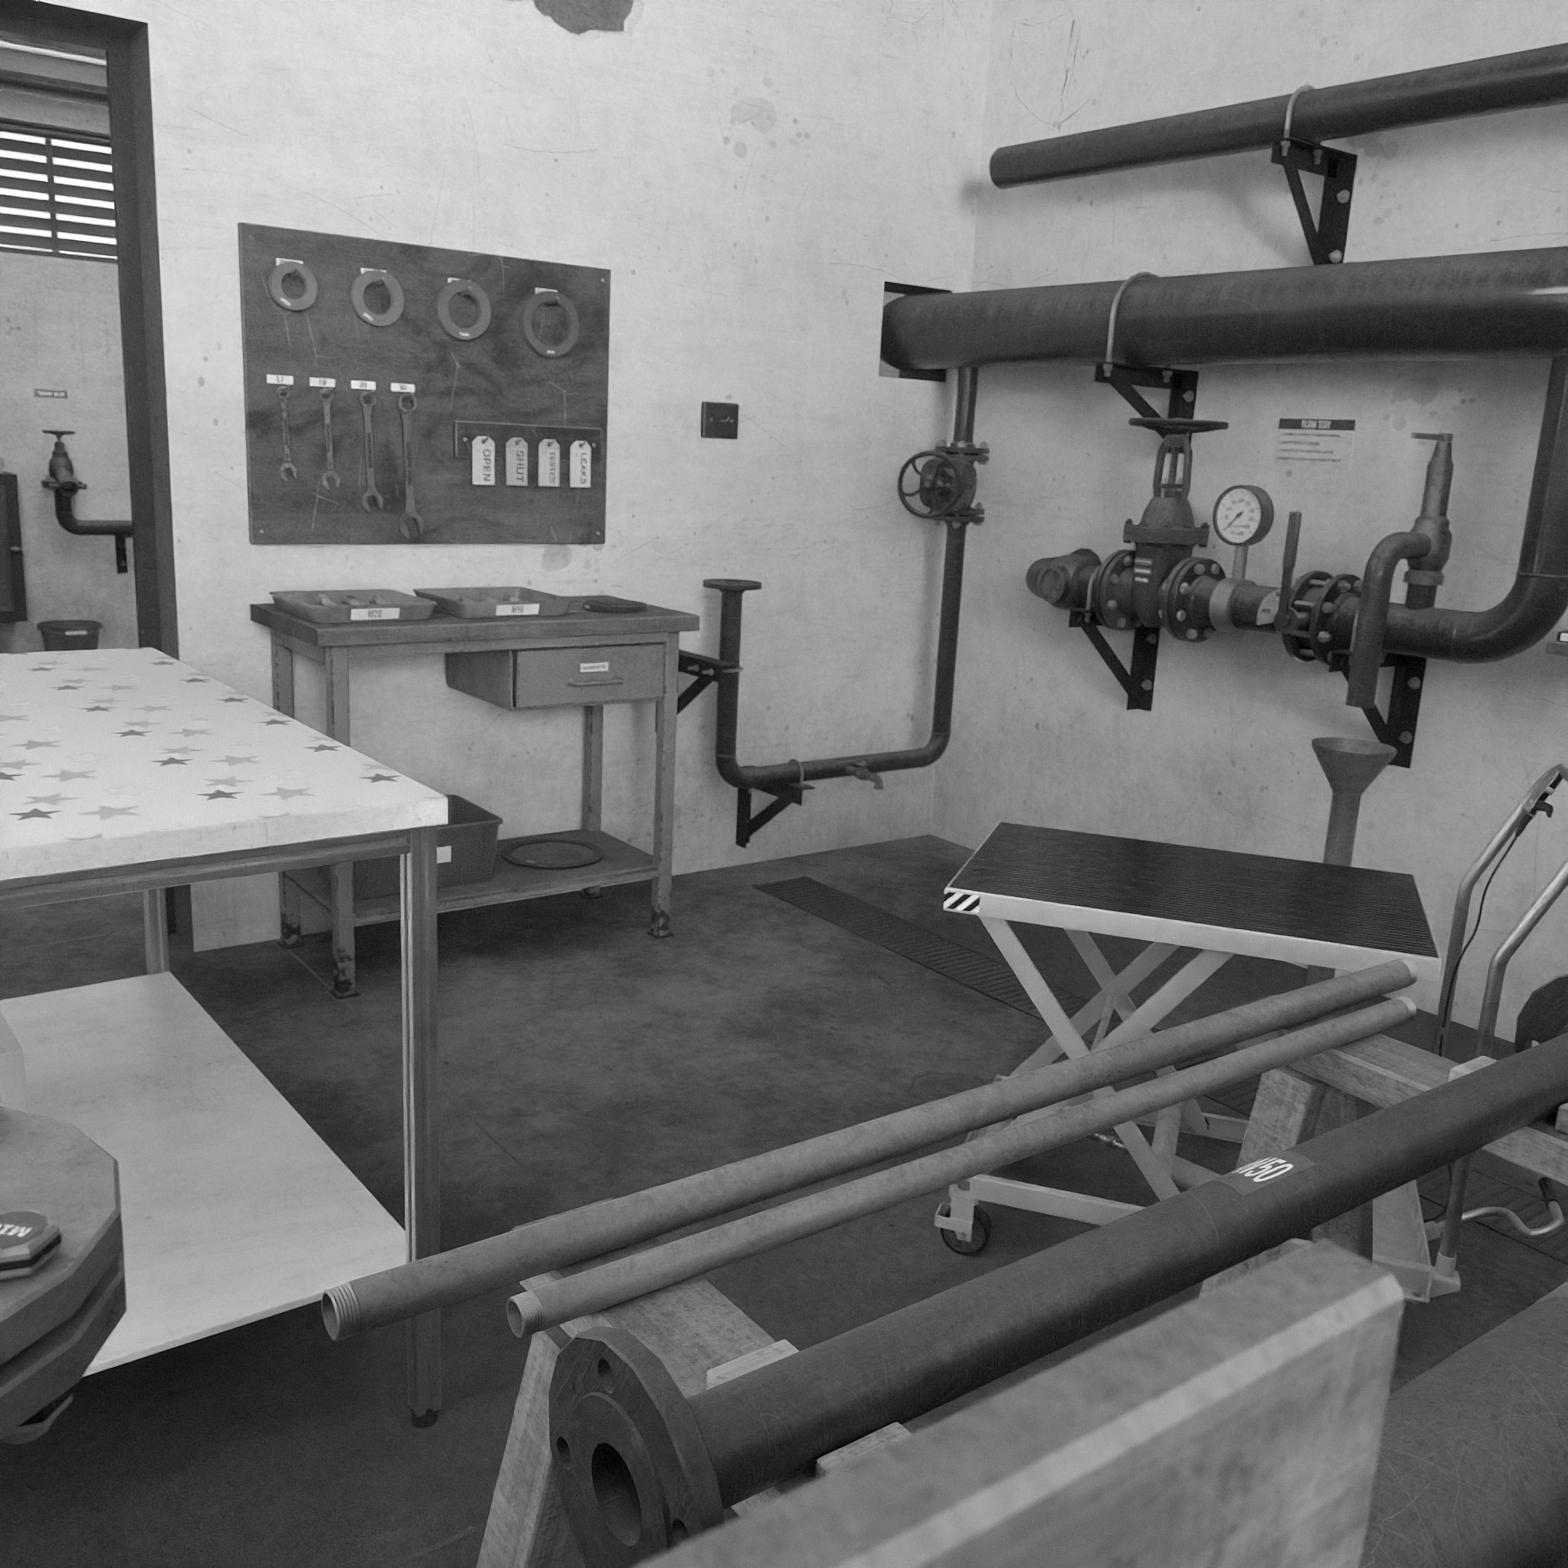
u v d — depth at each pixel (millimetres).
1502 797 3357
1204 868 2397
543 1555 986
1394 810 3579
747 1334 945
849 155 4188
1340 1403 240
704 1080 2978
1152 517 3729
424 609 3277
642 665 3597
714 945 3779
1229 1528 226
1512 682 3311
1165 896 2231
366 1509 1755
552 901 4069
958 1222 2354
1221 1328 229
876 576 4592
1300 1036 1421
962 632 4755
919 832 4954
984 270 4513
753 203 4032
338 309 3404
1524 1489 692
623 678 3573
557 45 3601
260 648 3485
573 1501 805
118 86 3192
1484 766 3384
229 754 1878
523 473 3739
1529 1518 684
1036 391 4389
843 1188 1085
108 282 7103
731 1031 3233
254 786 1721
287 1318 2120
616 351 3879
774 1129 2780
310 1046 3046
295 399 3390
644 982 3498
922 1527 183
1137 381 3841
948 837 4911
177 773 1765
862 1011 3385
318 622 3150
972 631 4717
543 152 3639
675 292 3947
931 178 4382
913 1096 2953
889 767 4426
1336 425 3597
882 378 4435
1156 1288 970
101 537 7332
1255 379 3773
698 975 3561
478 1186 2517
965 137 4426
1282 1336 228
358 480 3520
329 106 3313
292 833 1606
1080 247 4197
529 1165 2597
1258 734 3875
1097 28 4070
